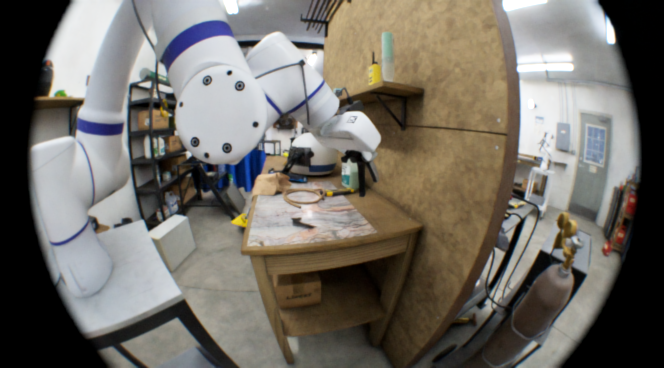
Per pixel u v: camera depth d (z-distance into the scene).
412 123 0.642
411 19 0.561
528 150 2.807
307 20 1.647
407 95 0.634
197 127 0.146
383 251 0.565
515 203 0.726
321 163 1.098
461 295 0.404
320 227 0.566
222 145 0.157
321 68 4.689
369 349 0.720
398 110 0.720
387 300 0.679
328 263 0.513
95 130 0.162
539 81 2.241
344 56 1.287
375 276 0.890
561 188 1.888
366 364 0.613
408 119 0.663
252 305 1.003
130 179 1.290
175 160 2.025
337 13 1.405
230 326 0.773
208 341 0.218
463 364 0.344
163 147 1.681
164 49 0.128
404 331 0.582
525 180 2.626
